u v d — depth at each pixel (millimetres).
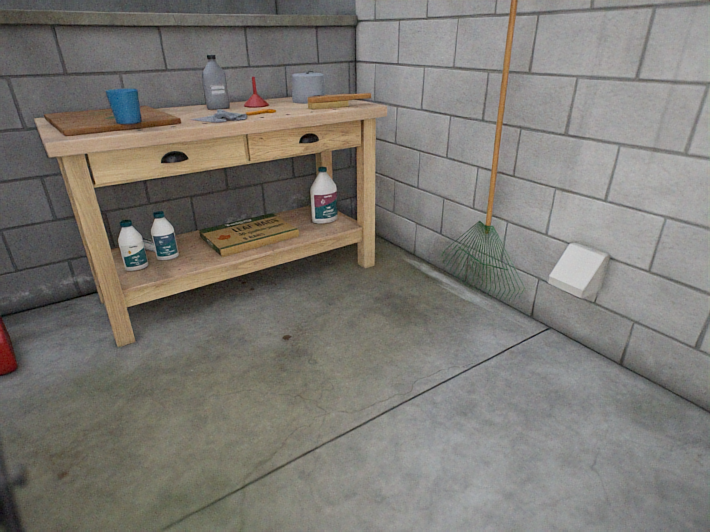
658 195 1556
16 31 1873
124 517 1290
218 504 1317
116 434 1552
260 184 2680
